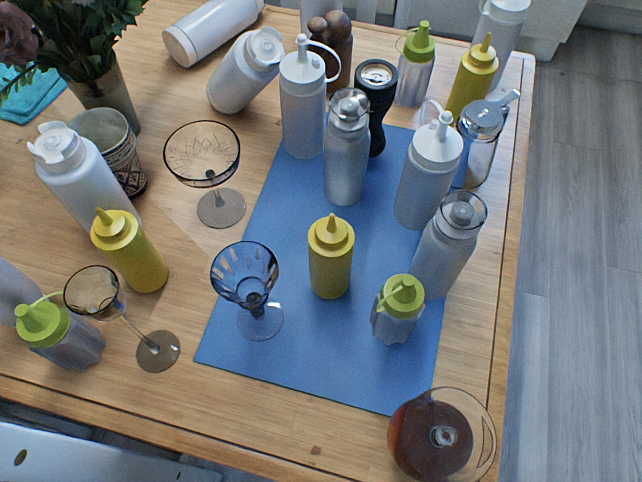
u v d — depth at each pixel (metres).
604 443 1.307
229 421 0.617
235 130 0.848
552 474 1.270
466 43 0.967
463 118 0.693
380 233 0.747
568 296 1.511
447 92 0.897
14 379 0.643
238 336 0.666
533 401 1.358
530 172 1.739
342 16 0.779
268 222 0.754
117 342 0.665
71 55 0.647
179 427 0.617
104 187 0.623
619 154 1.783
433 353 0.658
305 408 0.626
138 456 0.672
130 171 0.722
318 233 0.566
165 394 0.632
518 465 1.279
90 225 0.663
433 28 1.932
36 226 0.751
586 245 1.599
